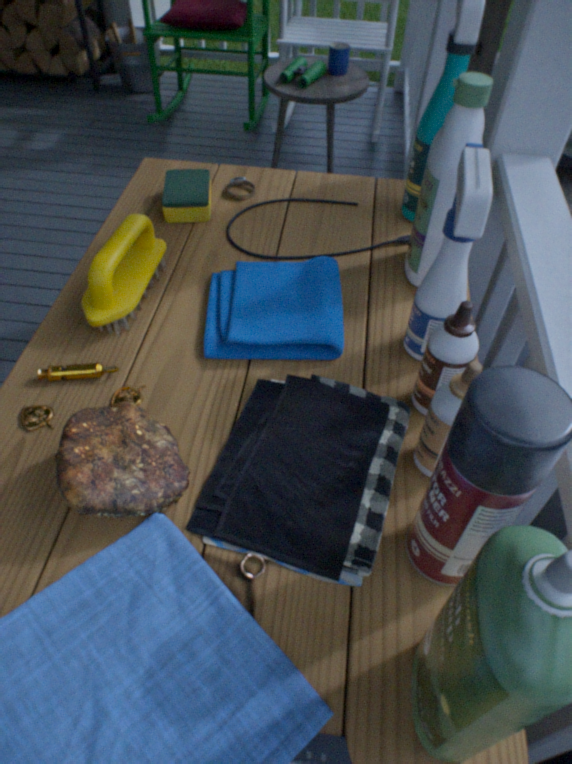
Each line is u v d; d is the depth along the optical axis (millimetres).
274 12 4125
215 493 493
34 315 1906
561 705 238
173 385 592
